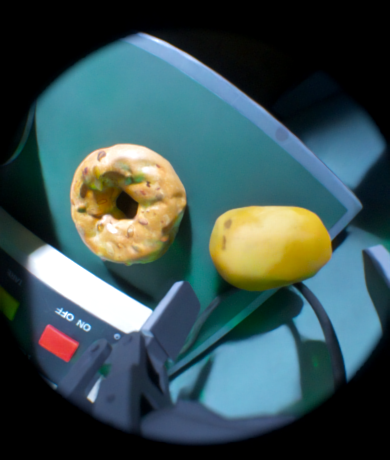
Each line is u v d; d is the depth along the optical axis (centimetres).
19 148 12.8
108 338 14.2
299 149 12.0
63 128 12.4
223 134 11.9
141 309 16.4
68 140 12.8
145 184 11.1
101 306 14.2
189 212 14.2
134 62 10.5
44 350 13.0
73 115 12.0
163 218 11.6
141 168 10.8
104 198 12.4
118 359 6.5
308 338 13.2
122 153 10.5
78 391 5.8
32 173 14.0
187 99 11.2
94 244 13.0
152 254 12.9
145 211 12.0
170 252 15.8
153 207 11.7
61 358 13.3
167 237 12.6
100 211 12.7
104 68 10.7
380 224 12.9
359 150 19.8
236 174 12.8
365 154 18.4
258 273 10.4
